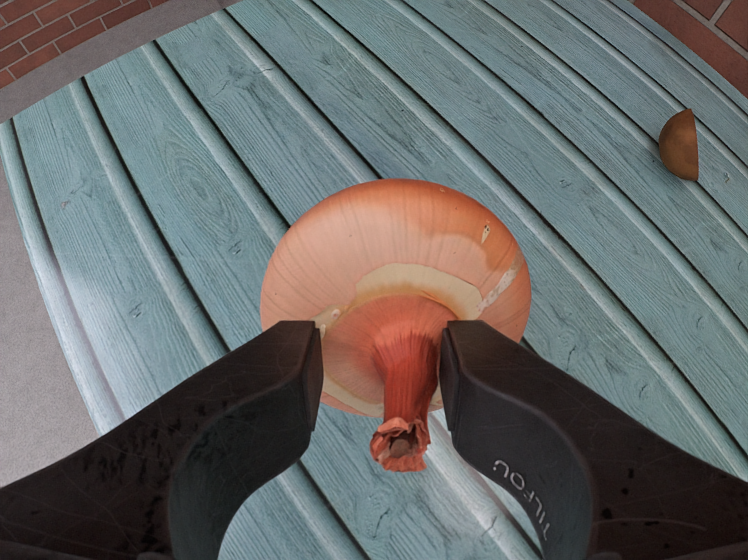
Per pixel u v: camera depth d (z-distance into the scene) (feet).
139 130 1.141
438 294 0.306
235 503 0.230
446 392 0.289
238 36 1.317
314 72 1.255
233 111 1.179
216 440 0.207
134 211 1.032
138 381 0.864
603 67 1.350
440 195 0.302
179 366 0.883
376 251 0.293
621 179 1.149
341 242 0.294
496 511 0.795
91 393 0.845
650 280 1.021
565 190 1.120
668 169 1.119
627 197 1.124
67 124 1.146
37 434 3.084
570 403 0.213
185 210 1.040
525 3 1.476
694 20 1.472
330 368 0.336
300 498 0.791
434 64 1.294
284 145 1.134
